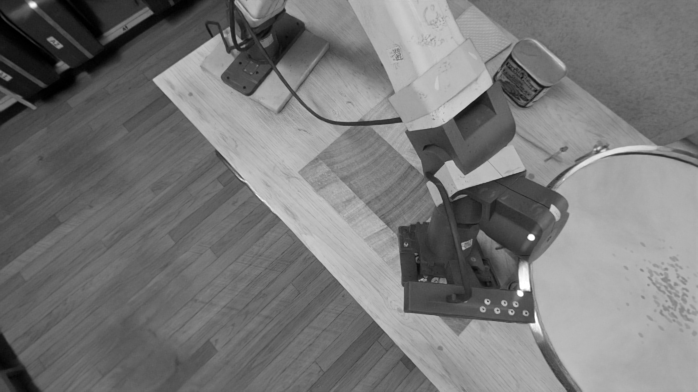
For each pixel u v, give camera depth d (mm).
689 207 378
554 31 631
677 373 329
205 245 1238
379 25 224
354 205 527
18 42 1166
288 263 1226
